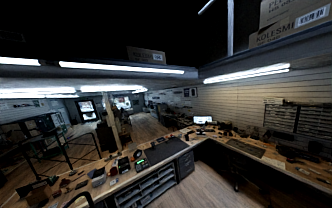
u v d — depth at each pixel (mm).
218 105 2226
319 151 1140
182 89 3266
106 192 943
